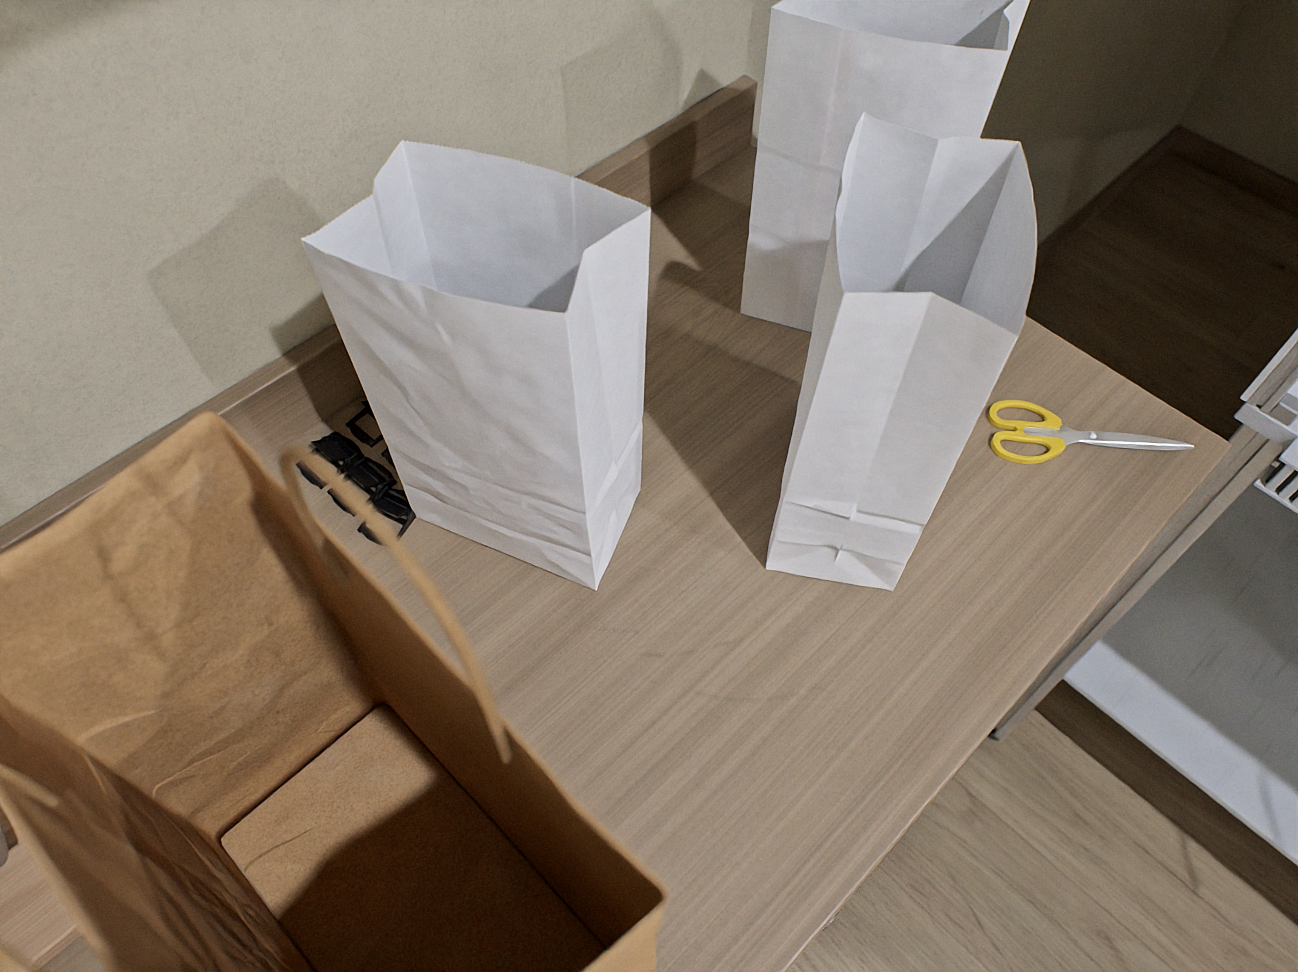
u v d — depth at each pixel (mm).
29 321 572
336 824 603
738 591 698
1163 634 1413
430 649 339
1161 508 741
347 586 404
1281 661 1391
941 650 674
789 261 779
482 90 711
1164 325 2069
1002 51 593
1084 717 1583
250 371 718
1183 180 2334
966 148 552
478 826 603
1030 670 666
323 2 580
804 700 653
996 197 577
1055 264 2170
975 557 716
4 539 636
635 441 668
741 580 703
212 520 419
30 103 500
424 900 579
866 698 654
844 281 664
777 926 574
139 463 370
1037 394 802
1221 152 2300
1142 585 1099
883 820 609
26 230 538
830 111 656
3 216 524
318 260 503
